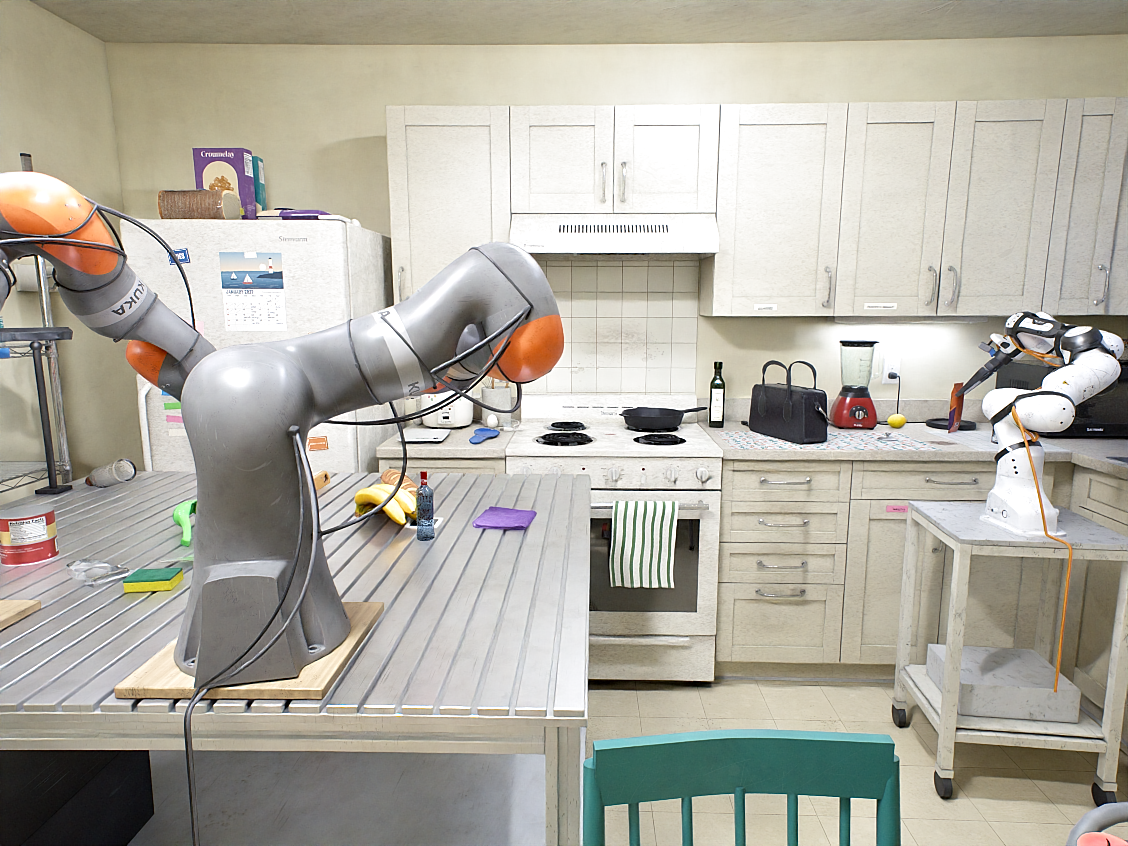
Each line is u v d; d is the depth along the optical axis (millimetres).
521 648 1087
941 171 2601
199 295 2312
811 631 2611
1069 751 2299
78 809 1428
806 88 2871
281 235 2275
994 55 2838
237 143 2952
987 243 2647
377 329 1021
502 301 1075
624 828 1941
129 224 2280
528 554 1490
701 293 2967
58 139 2647
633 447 2504
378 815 1658
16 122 2460
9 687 993
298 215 2381
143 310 1428
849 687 2657
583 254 2890
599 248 2554
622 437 2696
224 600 925
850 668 2692
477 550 1514
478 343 1172
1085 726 2055
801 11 2553
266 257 2286
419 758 1862
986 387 3052
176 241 2285
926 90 2863
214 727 950
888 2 2487
